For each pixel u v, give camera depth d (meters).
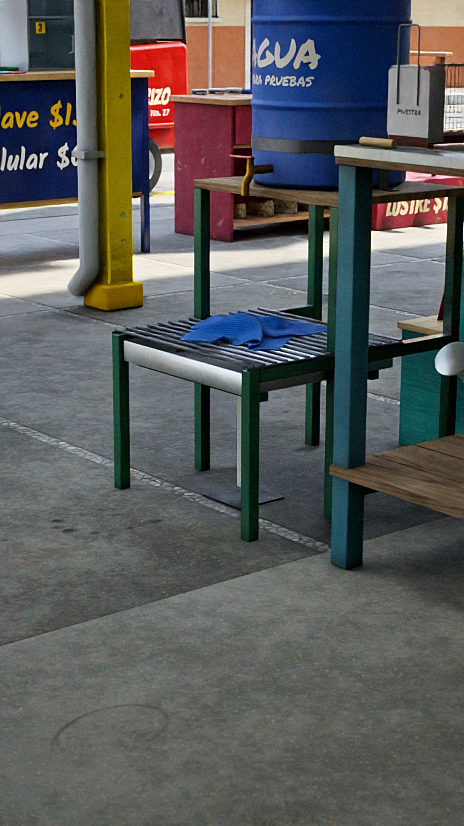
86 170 5.808
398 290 6.430
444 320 3.624
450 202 3.548
